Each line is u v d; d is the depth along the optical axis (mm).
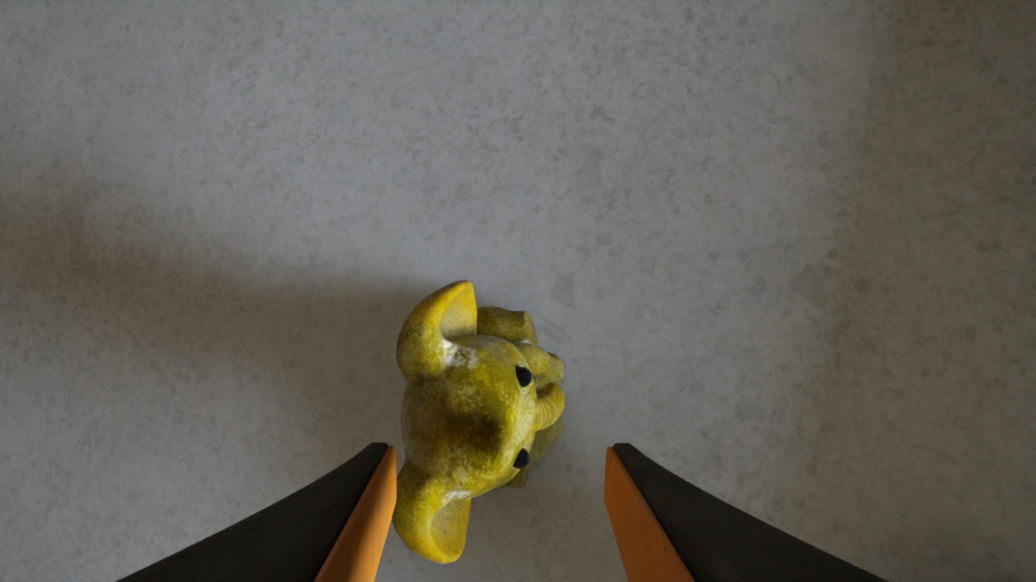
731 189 151
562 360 157
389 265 169
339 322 171
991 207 139
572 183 160
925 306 141
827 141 147
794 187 148
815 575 58
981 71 141
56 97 197
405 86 171
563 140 161
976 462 137
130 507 182
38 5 201
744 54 153
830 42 149
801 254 147
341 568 64
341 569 64
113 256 188
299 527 67
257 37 182
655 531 69
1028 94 139
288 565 59
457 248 165
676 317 152
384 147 172
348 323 171
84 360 188
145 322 184
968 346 138
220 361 178
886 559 139
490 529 159
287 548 62
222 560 59
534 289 160
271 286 176
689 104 155
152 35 190
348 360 170
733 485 147
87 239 191
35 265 194
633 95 158
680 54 156
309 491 77
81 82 195
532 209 162
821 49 149
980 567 135
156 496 180
